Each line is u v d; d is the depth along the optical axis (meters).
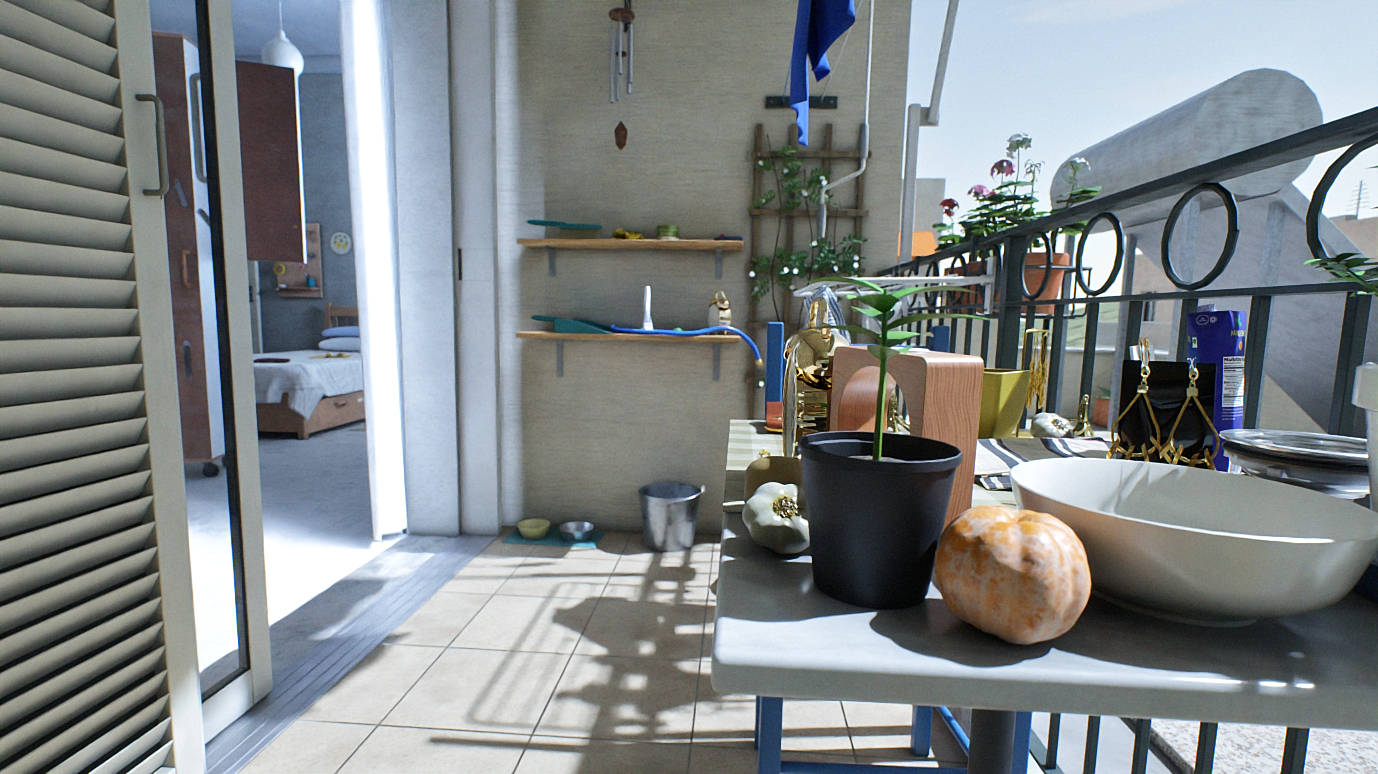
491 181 2.404
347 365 4.869
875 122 2.419
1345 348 0.577
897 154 2.427
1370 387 0.365
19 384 0.853
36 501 0.872
